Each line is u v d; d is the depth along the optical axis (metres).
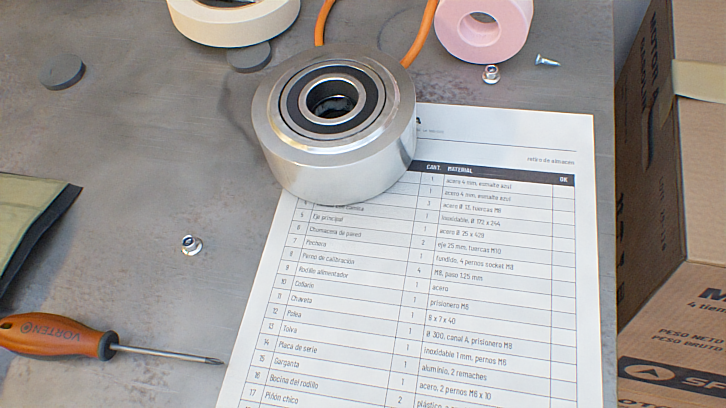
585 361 0.307
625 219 0.637
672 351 0.598
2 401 0.330
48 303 0.361
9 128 0.450
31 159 0.430
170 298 0.354
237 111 0.434
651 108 0.640
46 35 0.509
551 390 0.301
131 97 0.455
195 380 0.324
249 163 0.406
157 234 0.381
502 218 0.359
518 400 0.300
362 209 0.374
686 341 0.568
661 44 0.603
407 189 0.379
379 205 0.374
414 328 0.327
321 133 0.349
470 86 0.423
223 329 0.339
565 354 0.310
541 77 0.421
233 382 0.321
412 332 0.325
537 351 0.312
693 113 0.511
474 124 0.402
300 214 0.377
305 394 0.313
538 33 0.446
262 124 0.361
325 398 0.311
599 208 0.357
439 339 0.322
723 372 0.612
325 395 0.311
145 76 0.466
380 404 0.306
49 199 0.395
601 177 0.369
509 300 0.330
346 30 0.471
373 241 0.360
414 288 0.340
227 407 0.314
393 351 0.321
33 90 0.471
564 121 0.396
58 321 0.328
